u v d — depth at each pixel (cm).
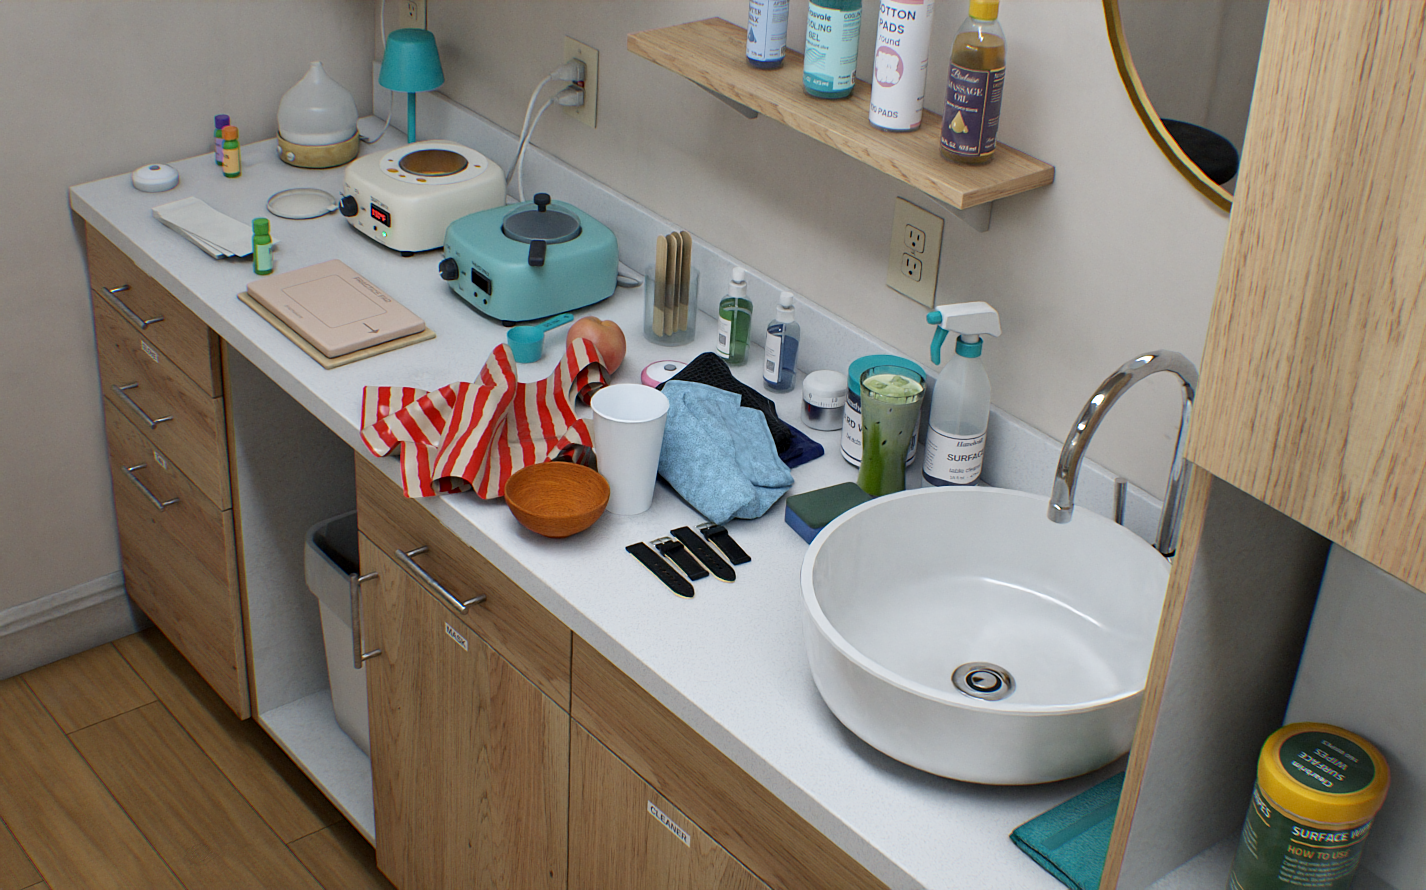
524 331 263.9
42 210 304.7
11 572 330.2
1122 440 224.6
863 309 253.4
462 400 237.4
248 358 265.4
